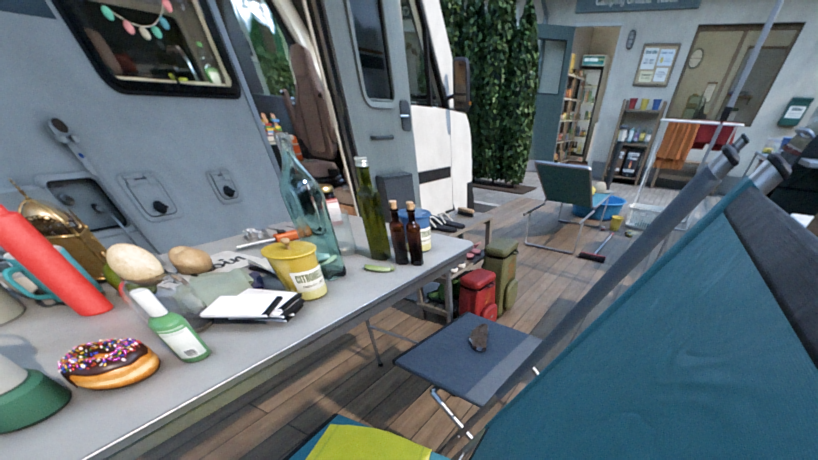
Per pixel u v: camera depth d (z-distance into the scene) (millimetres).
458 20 4133
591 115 7695
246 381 495
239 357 489
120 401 410
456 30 4226
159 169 1456
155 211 1491
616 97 5673
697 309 174
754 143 5280
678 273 236
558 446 222
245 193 1787
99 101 1242
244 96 1622
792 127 4984
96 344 425
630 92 5549
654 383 163
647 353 193
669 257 274
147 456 1163
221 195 1692
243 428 1280
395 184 2499
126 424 382
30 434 365
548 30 5320
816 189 1963
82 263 605
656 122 5378
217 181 1652
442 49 2776
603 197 3419
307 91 3086
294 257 556
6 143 1106
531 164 6771
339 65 1917
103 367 395
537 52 4048
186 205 1586
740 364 117
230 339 523
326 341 606
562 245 3210
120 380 413
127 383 421
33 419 370
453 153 3444
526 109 4416
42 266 487
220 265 731
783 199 2061
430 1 2492
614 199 4247
